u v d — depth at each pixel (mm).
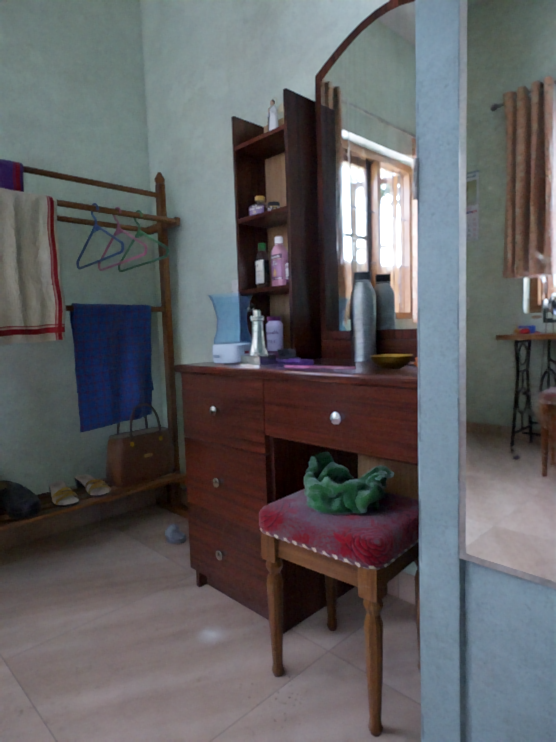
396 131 1334
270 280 1764
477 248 547
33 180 1972
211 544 1493
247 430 1325
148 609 1484
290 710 1073
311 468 1185
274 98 1712
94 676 1201
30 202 1659
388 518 1054
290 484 1338
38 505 1716
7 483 1869
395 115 1332
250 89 1794
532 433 522
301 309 1538
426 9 573
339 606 1465
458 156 558
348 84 1432
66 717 1076
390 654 1245
